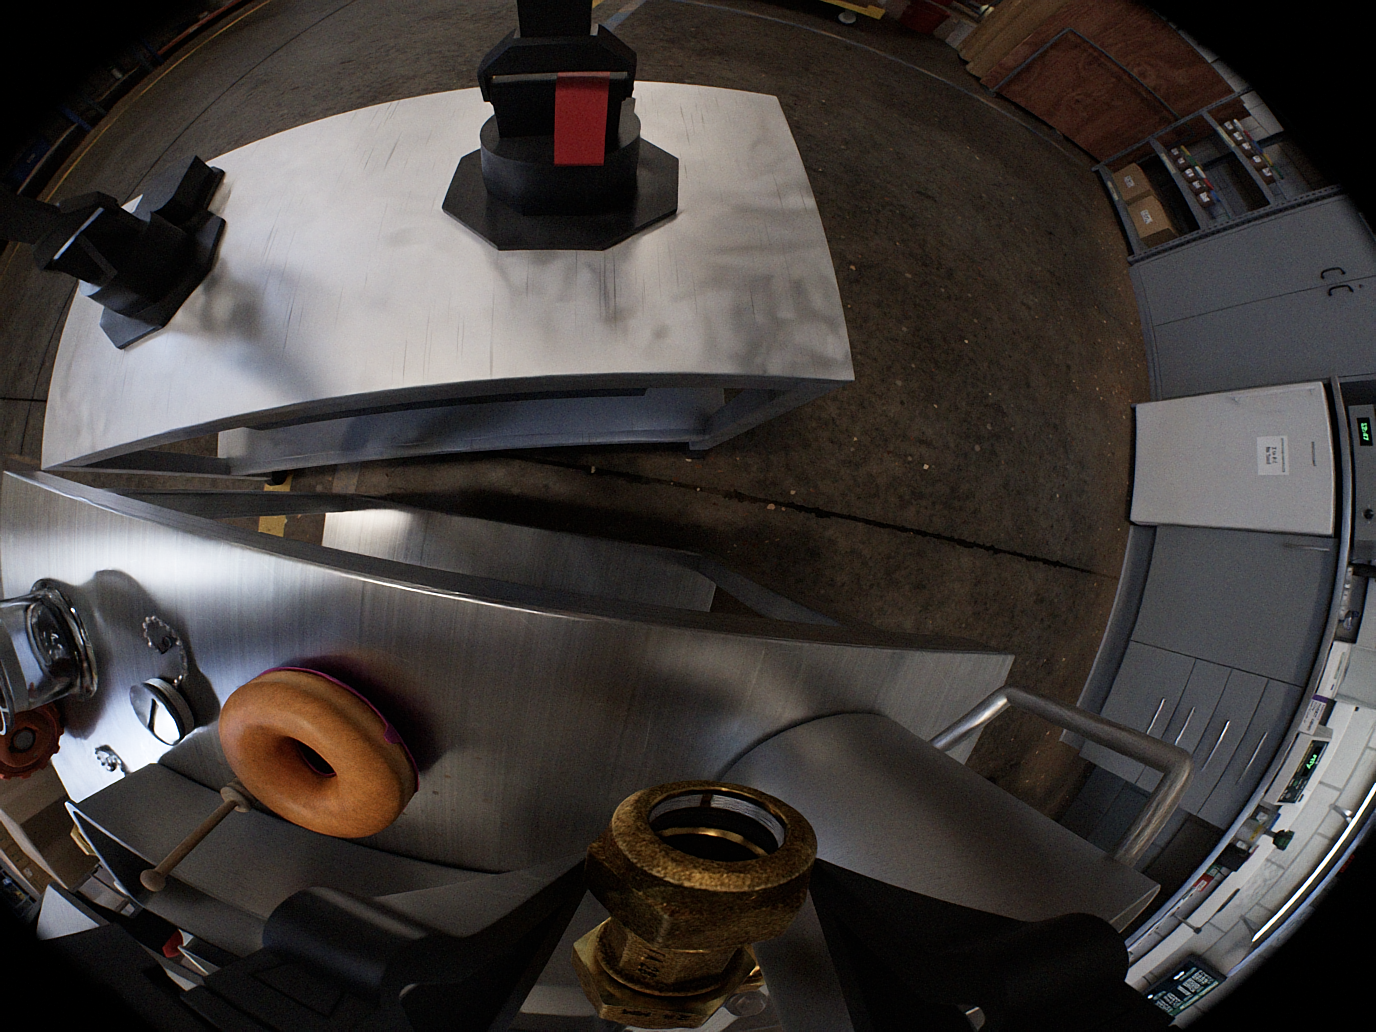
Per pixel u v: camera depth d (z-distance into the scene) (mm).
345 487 846
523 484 902
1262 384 633
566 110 183
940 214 987
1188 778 63
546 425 687
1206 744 607
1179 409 916
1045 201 1057
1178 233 880
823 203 935
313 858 141
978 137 995
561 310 313
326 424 633
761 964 88
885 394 995
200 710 153
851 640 209
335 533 670
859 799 127
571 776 183
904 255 978
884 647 204
